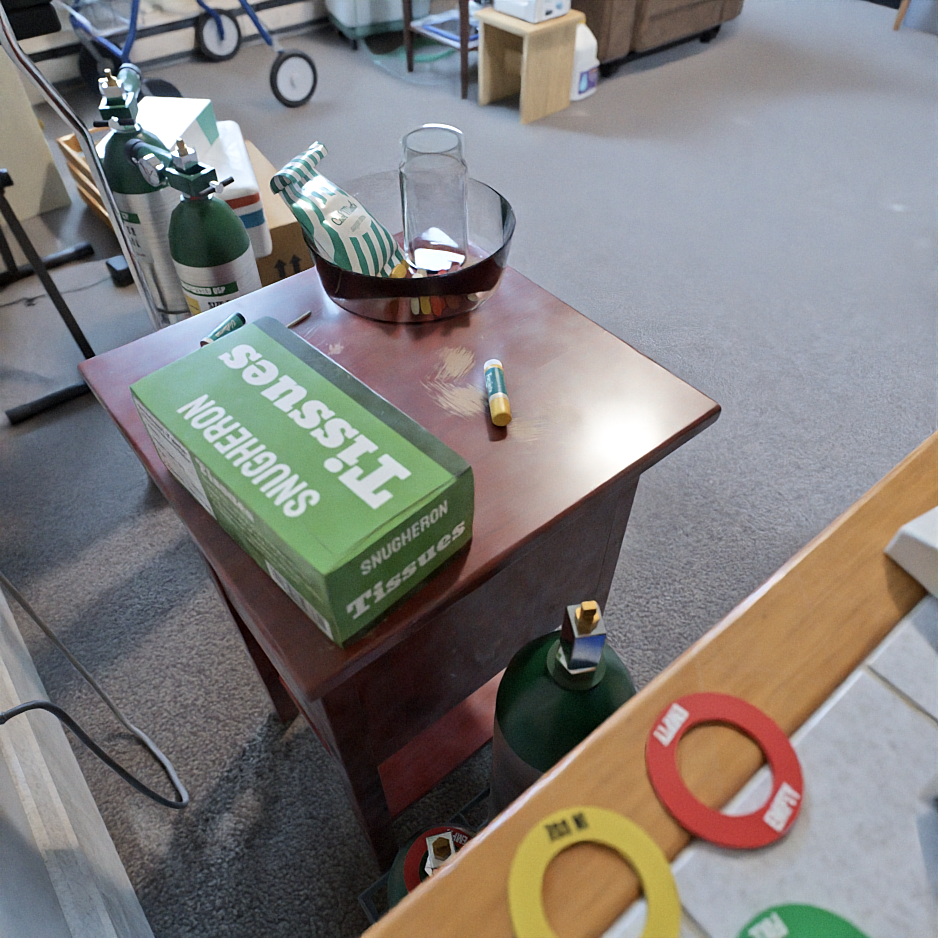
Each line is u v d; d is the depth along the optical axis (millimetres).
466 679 733
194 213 970
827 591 399
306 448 459
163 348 660
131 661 1187
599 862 309
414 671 640
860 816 321
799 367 1673
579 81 2633
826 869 307
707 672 367
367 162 2363
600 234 2063
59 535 1358
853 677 367
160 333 675
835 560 412
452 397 615
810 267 1948
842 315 1805
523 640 773
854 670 373
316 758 1081
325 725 621
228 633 1220
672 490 1427
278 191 650
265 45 3084
